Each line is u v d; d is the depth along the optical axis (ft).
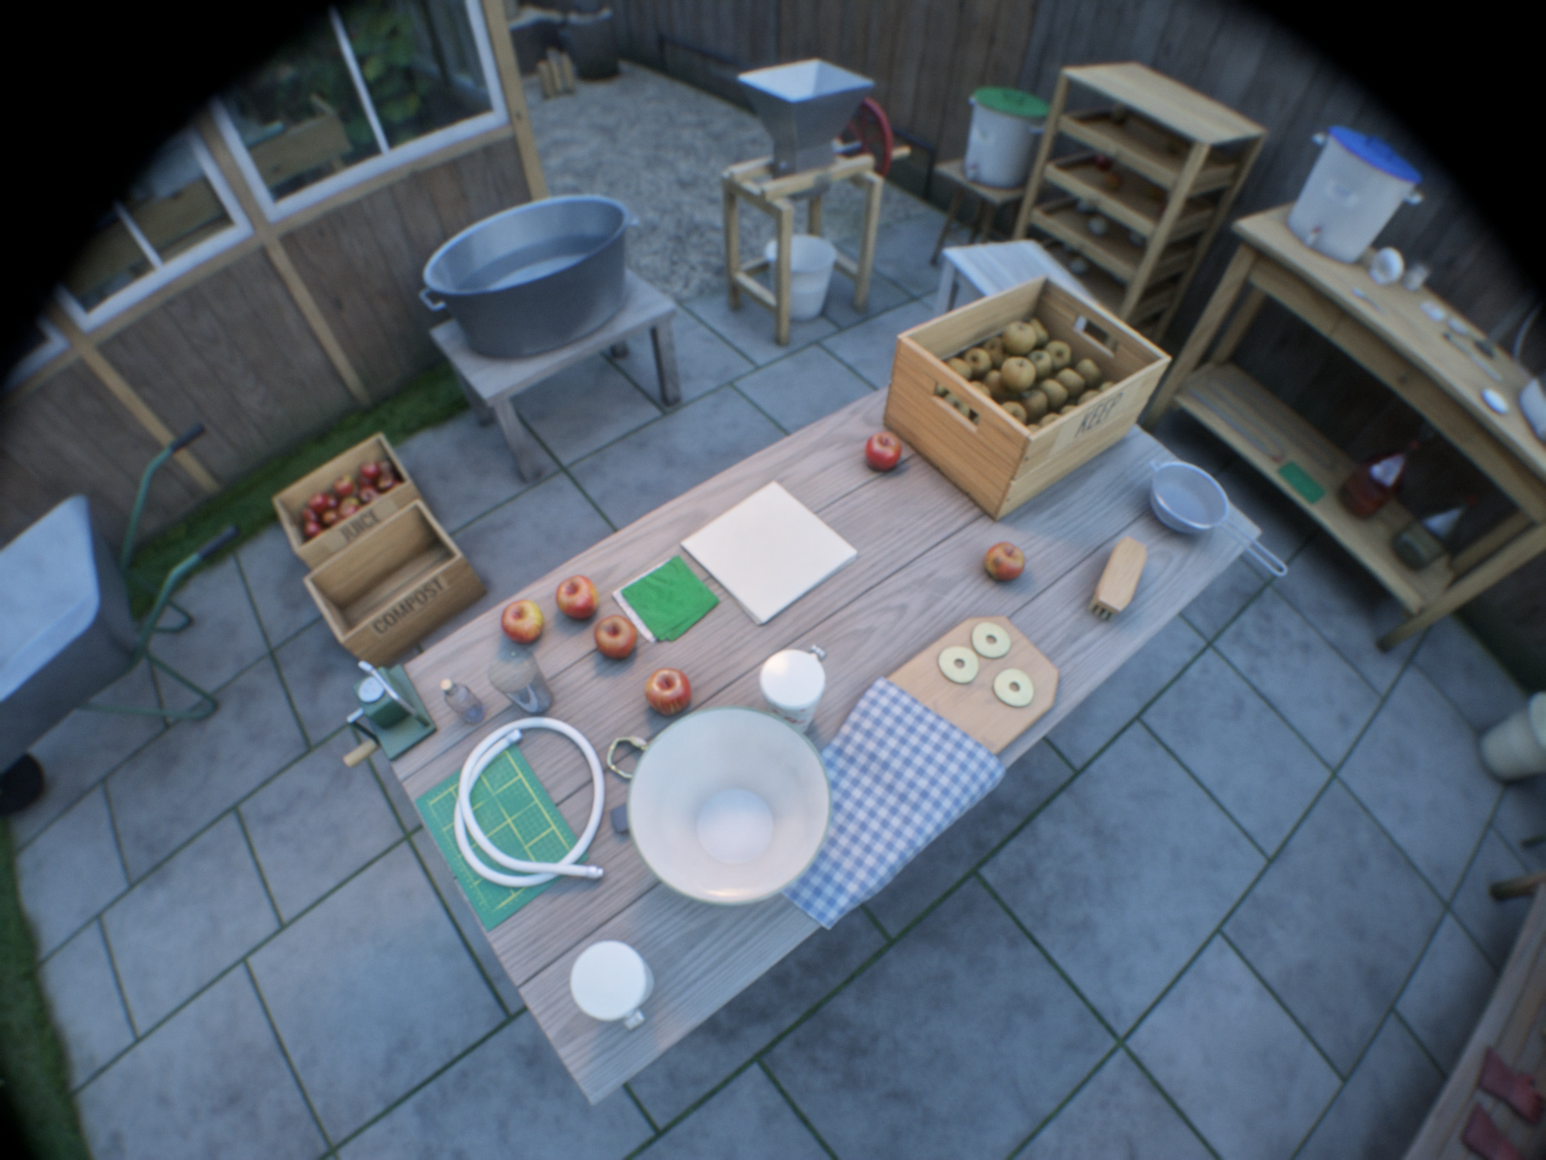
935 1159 4.634
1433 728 6.222
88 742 5.619
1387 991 5.127
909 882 5.446
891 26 7.848
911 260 8.943
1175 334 8.034
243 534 6.584
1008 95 6.699
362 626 5.489
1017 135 6.714
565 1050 2.574
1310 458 6.740
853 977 5.155
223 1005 4.773
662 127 10.824
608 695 3.194
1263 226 5.106
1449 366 4.474
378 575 6.312
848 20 8.265
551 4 12.997
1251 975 5.189
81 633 4.018
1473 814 5.836
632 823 2.521
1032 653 3.296
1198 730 6.082
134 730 5.695
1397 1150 4.578
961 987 5.134
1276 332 6.895
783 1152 4.625
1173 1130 4.710
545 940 2.743
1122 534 3.711
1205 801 5.798
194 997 4.788
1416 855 5.644
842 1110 4.759
